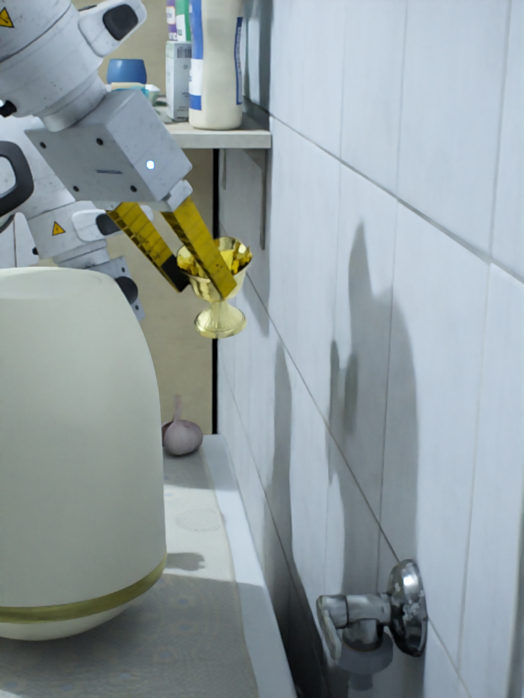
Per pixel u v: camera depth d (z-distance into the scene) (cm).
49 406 83.4
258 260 152.0
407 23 74.1
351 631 74.6
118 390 86.5
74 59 83.4
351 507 95.2
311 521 115.2
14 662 91.9
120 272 128.9
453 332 65.8
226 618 99.0
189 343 211.9
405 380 76.7
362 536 91.2
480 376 61.3
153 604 101.1
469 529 63.8
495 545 59.2
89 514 86.1
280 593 138.4
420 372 73.0
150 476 90.9
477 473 61.8
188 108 147.0
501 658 58.7
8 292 86.9
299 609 124.0
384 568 83.8
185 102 146.7
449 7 65.0
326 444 106.2
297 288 120.9
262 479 153.3
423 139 70.9
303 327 117.2
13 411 83.1
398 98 76.8
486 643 61.0
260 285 150.5
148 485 90.6
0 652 93.2
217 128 137.8
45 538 85.2
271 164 138.1
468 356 63.2
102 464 86.0
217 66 135.8
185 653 93.5
